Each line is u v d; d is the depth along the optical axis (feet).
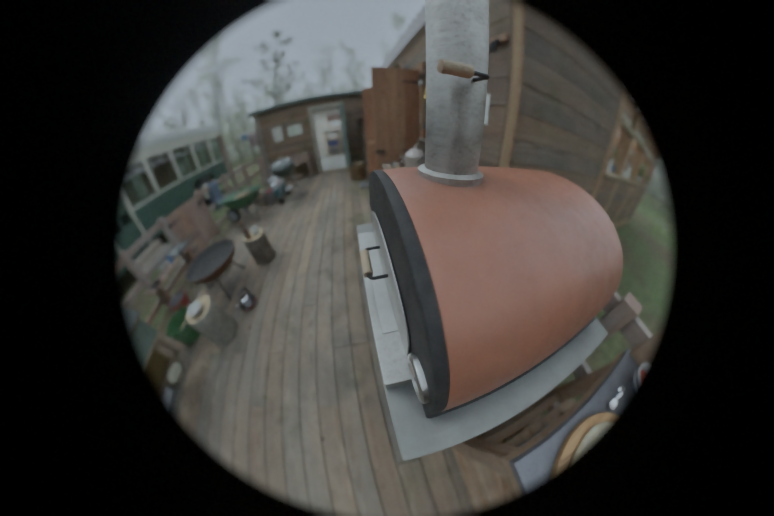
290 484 1.379
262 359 3.556
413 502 1.324
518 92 2.234
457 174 1.071
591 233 0.955
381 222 1.493
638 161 4.406
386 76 4.591
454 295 0.699
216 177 14.727
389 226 1.102
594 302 0.878
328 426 2.544
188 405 1.931
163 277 3.736
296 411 2.700
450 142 0.952
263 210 10.659
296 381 3.261
